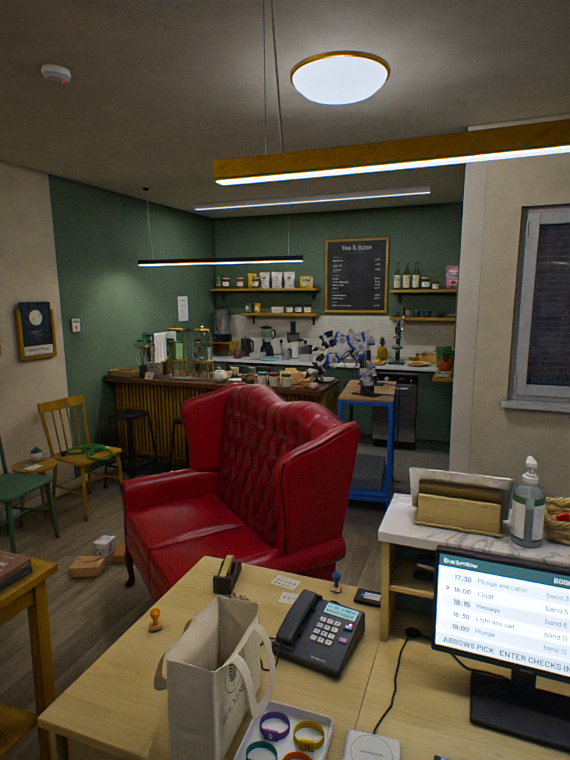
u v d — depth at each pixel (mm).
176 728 1011
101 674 1259
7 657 2402
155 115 2661
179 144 3176
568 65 2128
